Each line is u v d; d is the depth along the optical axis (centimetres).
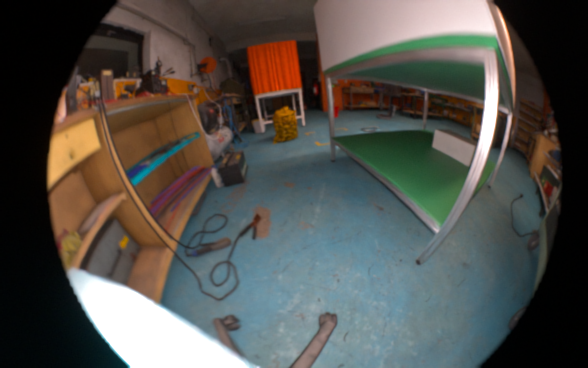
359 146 90.0
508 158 85.0
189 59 115.5
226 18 155.5
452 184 44.1
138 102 28.6
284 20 228.3
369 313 30.4
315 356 16.1
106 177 19.4
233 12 142.6
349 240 58.3
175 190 79.2
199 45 143.3
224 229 69.8
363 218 67.8
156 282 26.4
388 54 33.3
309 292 40.9
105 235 16.5
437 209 35.8
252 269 49.9
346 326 28.2
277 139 190.1
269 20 216.1
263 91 222.2
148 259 34.0
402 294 32.4
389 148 83.6
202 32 138.1
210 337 21.8
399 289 34.5
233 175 105.6
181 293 34.5
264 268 50.4
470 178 19.9
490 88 8.1
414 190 46.4
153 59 52.0
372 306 32.3
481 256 26.1
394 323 24.4
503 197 41.5
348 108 489.2
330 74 82.0
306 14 207.1
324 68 83.8
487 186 59.3
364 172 105.0
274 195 93.1
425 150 77.4
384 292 35.4
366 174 102.3
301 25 266.8
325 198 85.1
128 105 23.5
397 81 97.0
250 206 85.6
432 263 37.7
